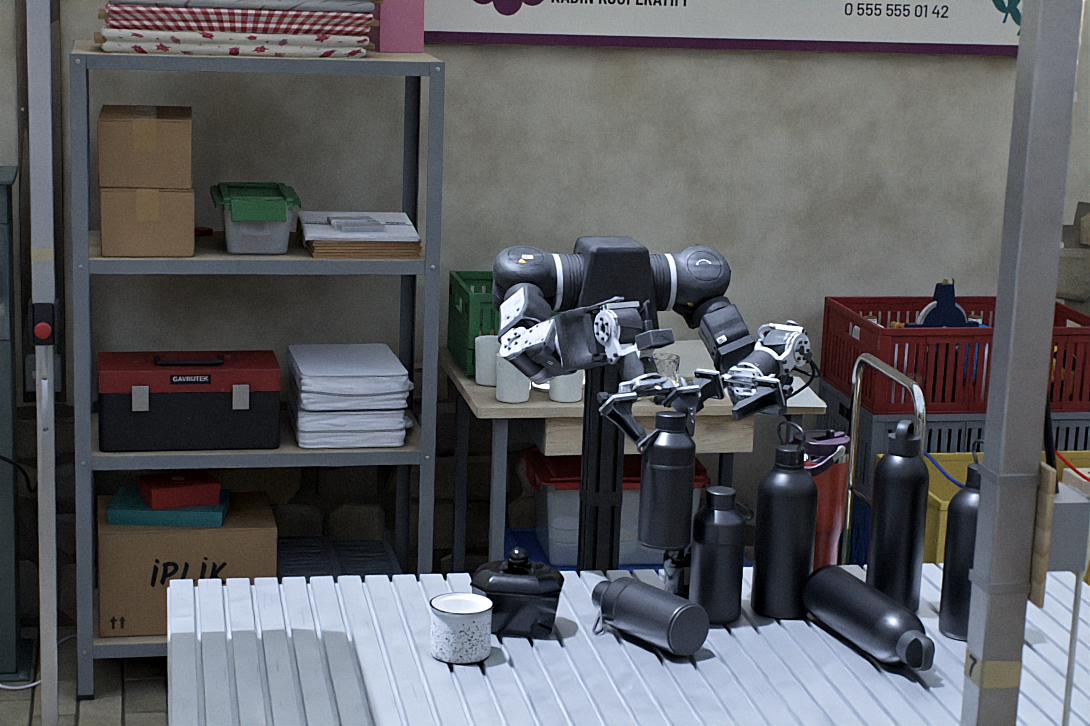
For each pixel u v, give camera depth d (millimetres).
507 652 2996
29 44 3764
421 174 5062
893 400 5016
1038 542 1868
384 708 2755
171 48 4444
